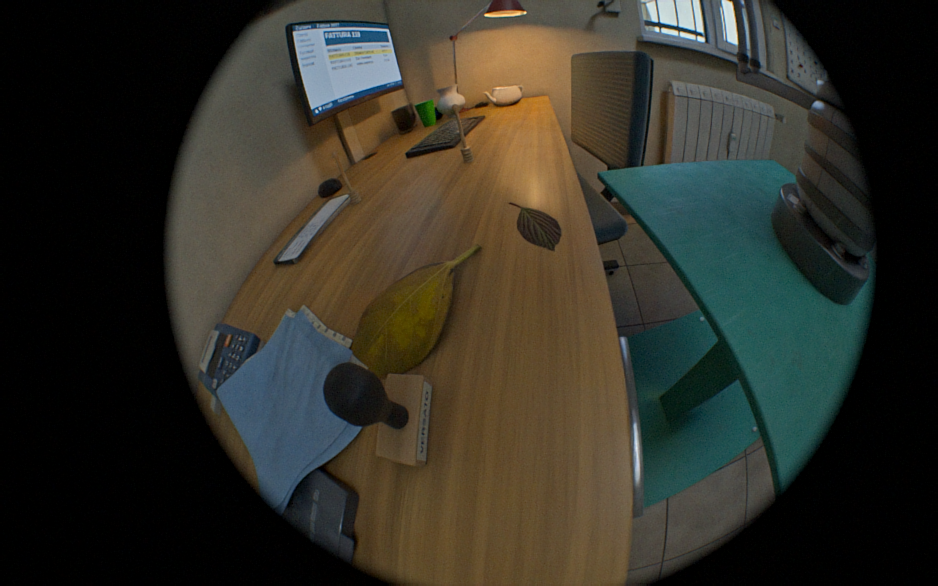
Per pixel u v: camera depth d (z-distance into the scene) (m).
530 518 0.074
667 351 0.781
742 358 0.121
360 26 0.433
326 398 0.071
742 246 0.198
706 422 0.534
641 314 0.942
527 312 0.176
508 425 0.118
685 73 0.826
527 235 0.239
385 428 0.104
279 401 0.115
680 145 1.000
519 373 0.143
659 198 0.283
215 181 0.202
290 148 0.431
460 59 0.908
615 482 0.082
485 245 0.240
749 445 0.386
